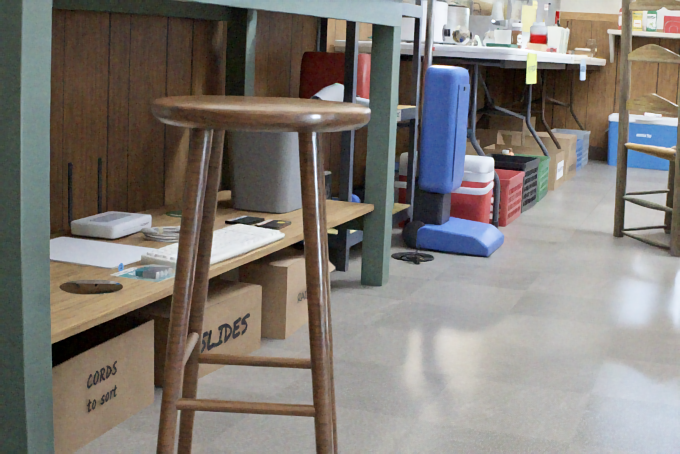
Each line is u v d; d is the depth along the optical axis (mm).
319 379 1397
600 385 2190
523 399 2086
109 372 1801
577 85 7333
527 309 2850
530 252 3697
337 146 4298
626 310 2874
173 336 1394
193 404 1406
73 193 2519
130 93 2727
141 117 2793
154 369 2073
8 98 1378
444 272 3297
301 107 1339
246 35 3110
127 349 1860
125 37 2673
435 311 2790
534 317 2763
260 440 1811
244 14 3102
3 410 1458
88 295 1795
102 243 2247
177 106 1336
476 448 1812
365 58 3546
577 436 1881
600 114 7301
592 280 3260
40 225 1441
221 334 2198
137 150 2791
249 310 2314
